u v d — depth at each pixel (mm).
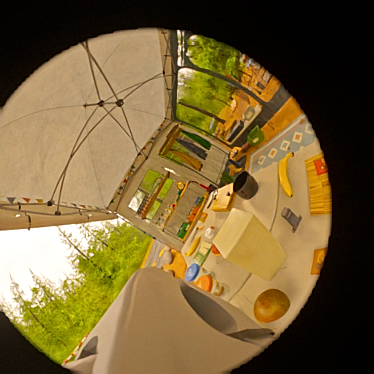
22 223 331
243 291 152
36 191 644
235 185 390
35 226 461
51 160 747
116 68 464
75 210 1306
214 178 2114
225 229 155
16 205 362
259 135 811
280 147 433
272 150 617
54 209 902
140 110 1678
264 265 97
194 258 569
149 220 2120
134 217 2320
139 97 1276
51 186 860
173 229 2215
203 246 551
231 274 245
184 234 1754
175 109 1811
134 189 2334
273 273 88
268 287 83
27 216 400
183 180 2199
